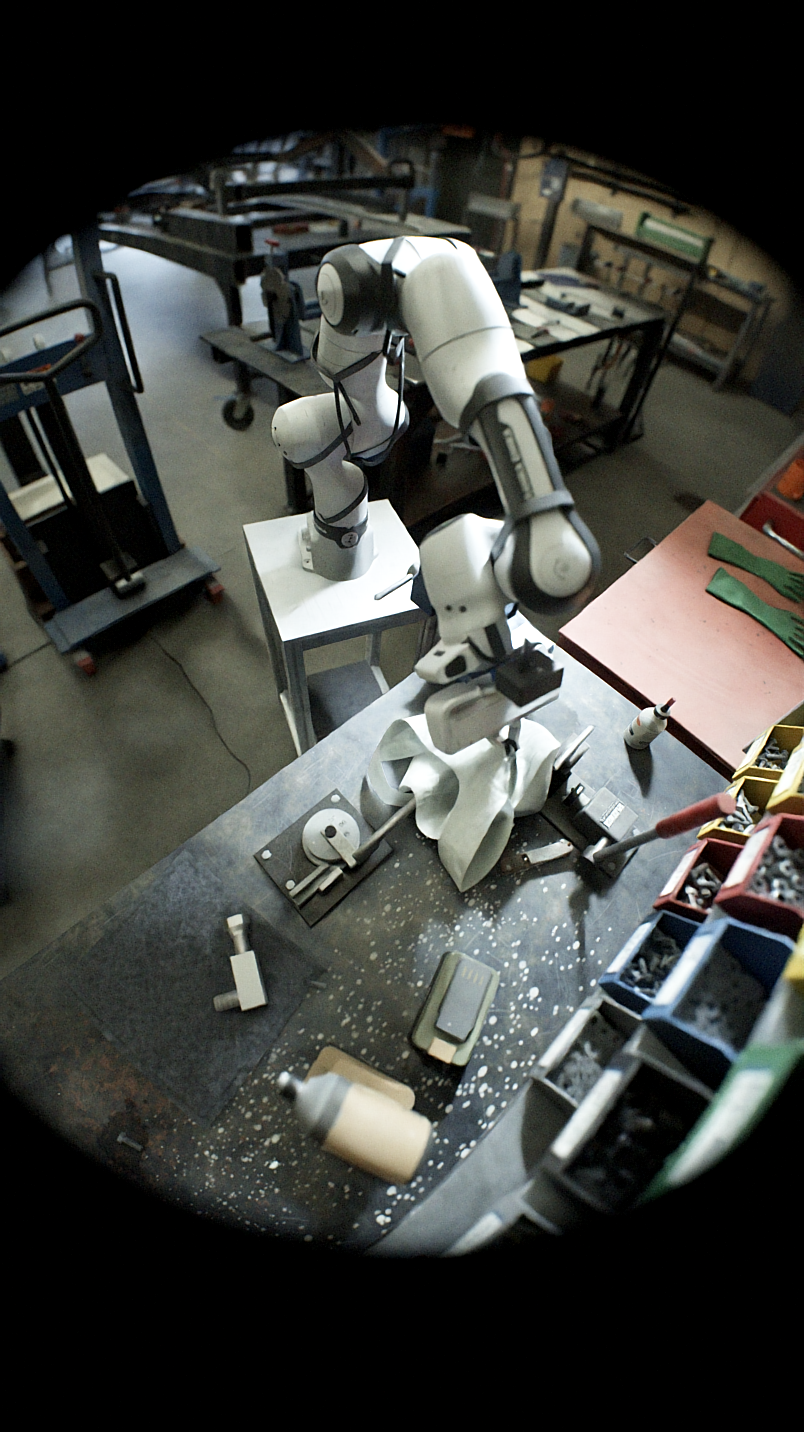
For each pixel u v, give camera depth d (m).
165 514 1.855
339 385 0.736
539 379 3.094
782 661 1.050
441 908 0.701
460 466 2.419
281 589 1.091
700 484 3.159
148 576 1.921
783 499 1.366
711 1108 0.218
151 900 0.661
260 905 0.678
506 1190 0.401
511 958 0.671
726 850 0.568
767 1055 0.216
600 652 1.005
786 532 1.380
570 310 2.189
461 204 5.549
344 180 2.287
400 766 0.819
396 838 0.751
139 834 1.571
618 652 1.010
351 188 2.349
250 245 2.144
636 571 1.162
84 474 1.371
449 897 0.710
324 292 0.536
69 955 0.610
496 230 5.488
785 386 4.039
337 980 0.635
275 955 0.641
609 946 0.689
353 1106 0.387
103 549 1.778
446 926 0.687
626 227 4.485
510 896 0.719
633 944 0.521
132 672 1.912
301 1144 0.524
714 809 0.473
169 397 3.137
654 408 3.765
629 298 2.538
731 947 0.396
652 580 1.150
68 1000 0.579
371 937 0.670
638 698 0.973
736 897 0.405
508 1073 0.589
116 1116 0.511
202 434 2.898
